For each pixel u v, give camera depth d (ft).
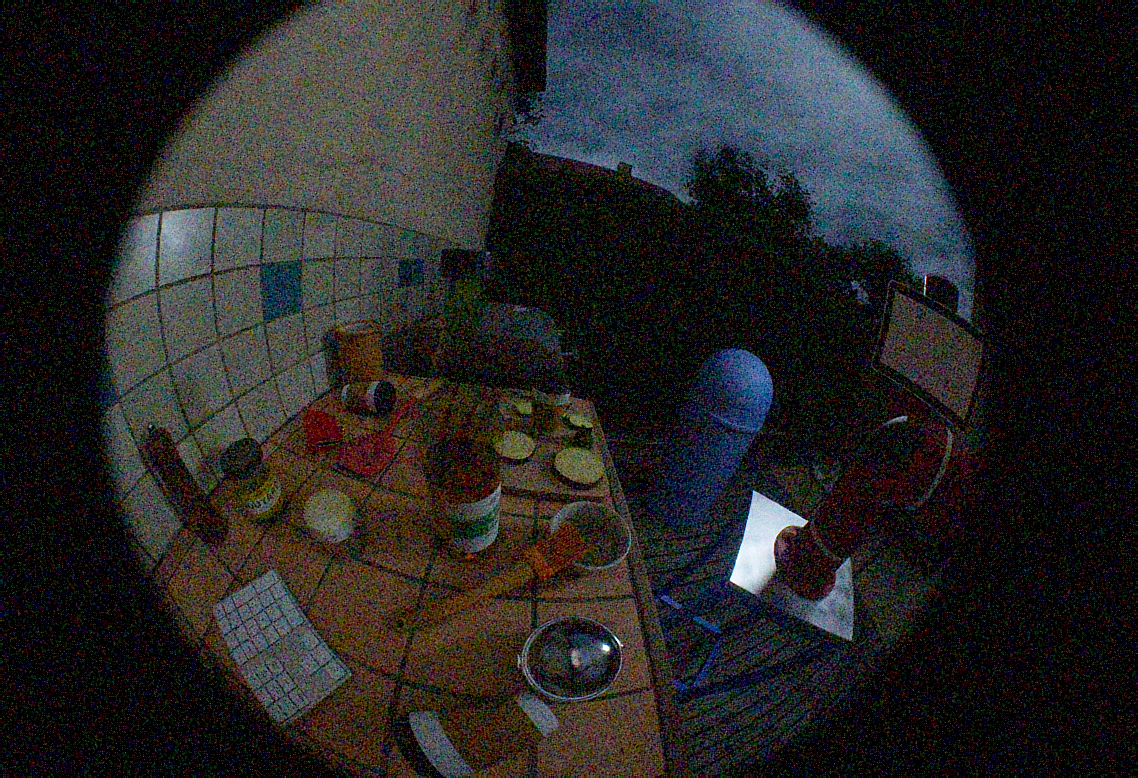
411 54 0.745
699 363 7.183
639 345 6.989
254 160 0.334
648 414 7.925
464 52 1.298
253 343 0.735
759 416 2.966
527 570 0.617
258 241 0.594
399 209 1.967
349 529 0.569
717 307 6.365
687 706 0.882
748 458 6.338
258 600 0.210
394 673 0.276
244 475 0.414
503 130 4.247
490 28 1.232
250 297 0.655
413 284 2.601
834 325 6.364
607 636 0.396
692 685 0.977
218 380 0.511
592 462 1.208
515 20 1.365
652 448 6.508
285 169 0.572
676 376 7.394
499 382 2.680
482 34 1.236
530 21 1.429
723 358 3.350
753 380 2.920
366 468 0.944
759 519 1.244
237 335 0.614
